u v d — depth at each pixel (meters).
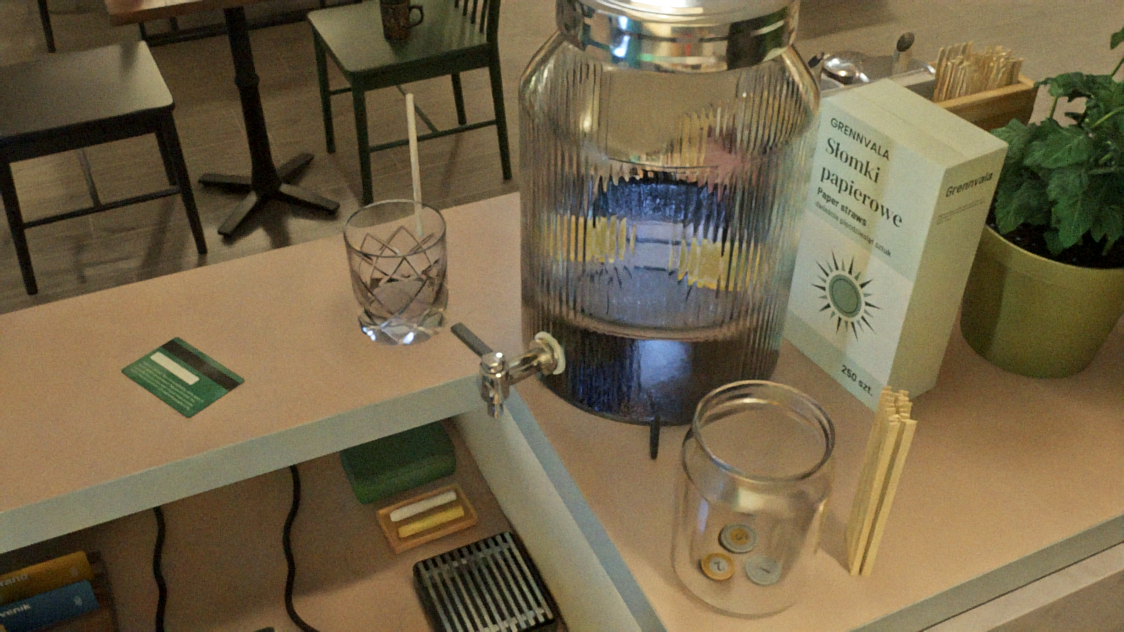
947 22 4.213
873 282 0.771
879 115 0.733
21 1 4.297
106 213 3.133
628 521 0.734
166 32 4.029
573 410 0.817
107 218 3.113
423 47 2.961
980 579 0.705
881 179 0.730
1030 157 0.753
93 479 0.759
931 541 0.722
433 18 3.109
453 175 3.309
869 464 0.659
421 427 1.011
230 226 3.037
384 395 0.828
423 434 1.003
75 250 2.989
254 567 0.923
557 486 0.799
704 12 0.612
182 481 0.787
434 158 3.386
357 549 0.939
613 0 0.623
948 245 0.733
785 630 0.667
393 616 0.886
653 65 0.621
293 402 0.821
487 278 0.945
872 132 0.723
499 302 0.919
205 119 3.568
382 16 2.952
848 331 0.812
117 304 0.912
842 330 0.818
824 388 0.838
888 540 0.723
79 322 0.893
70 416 0.808
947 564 0.708
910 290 0.741
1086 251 0.792
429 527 0.949
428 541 0.945
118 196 3.203
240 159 3.372
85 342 0.874
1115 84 0.679
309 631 0.868
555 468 0.792
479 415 0.960
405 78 2.946
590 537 0.758
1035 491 0.758
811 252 0.819
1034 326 0.812
